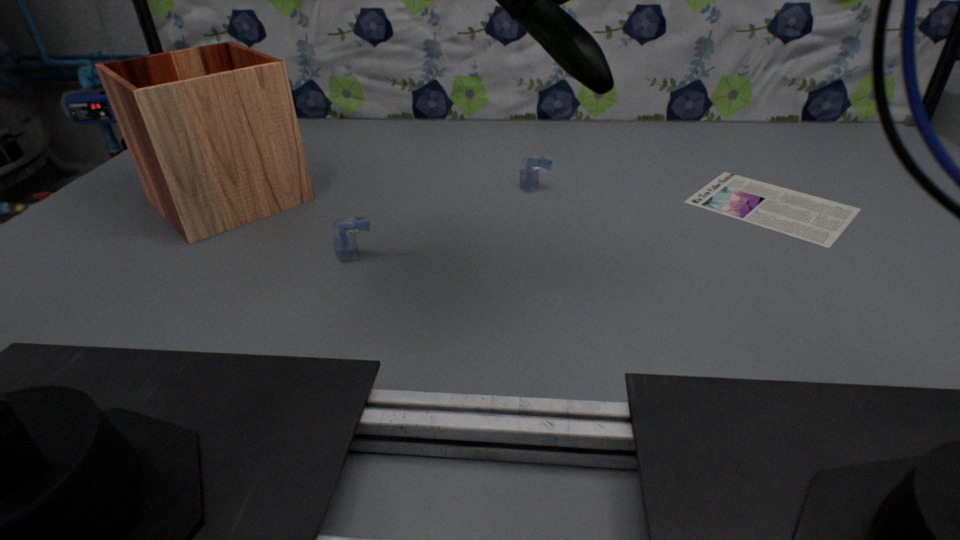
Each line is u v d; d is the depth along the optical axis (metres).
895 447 0.436
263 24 1.161
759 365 0.579
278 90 0.815
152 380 0.519
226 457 0.445
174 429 0.458
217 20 1.166
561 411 0.483
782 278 0.706
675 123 1.179
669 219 0.839
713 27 1.081
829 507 0.386
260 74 0.789
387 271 0.743
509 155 1.060
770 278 0.707
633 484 0.468
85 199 0.950
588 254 0.764
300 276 0.739
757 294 0.680
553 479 0.474
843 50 1.081
